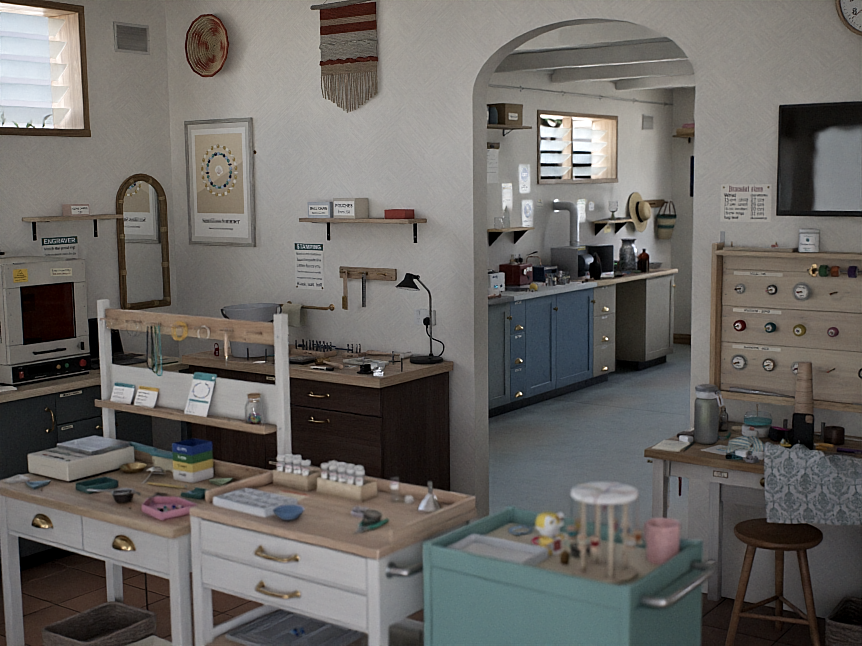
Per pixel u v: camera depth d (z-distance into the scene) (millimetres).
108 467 3887
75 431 5431
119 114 6283
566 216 10328
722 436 4505
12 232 5795
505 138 9432
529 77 9672
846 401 4472
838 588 4593
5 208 5755
